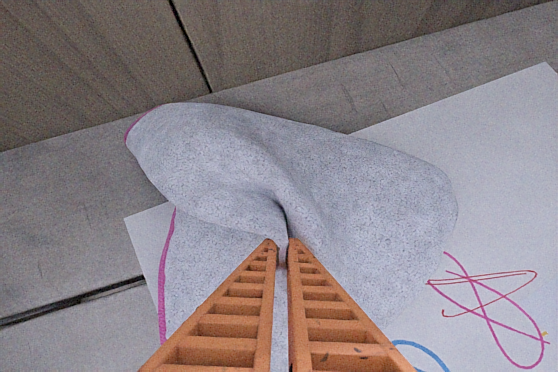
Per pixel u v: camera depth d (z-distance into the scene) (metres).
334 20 0.220
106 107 0.233
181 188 0.130
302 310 0.074
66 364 0.153
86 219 0.177
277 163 0.129
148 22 0.174
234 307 0.076
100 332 0.157
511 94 0.196
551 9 0.218
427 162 0.165
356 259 0.139
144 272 0.166
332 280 0.091
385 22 0.240
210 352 0.060
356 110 0.195
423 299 0.158
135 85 0.220
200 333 0.069
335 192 0.151
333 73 0.205
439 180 0.156
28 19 0.151
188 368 0.054
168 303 0.141
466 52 0.208
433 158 0.183
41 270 0.168
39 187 0.184
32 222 0.177
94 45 0.177
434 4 0.237
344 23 0.226
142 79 0.216
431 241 0.138
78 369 0.152
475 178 0.179
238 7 0.184
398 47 0.210
